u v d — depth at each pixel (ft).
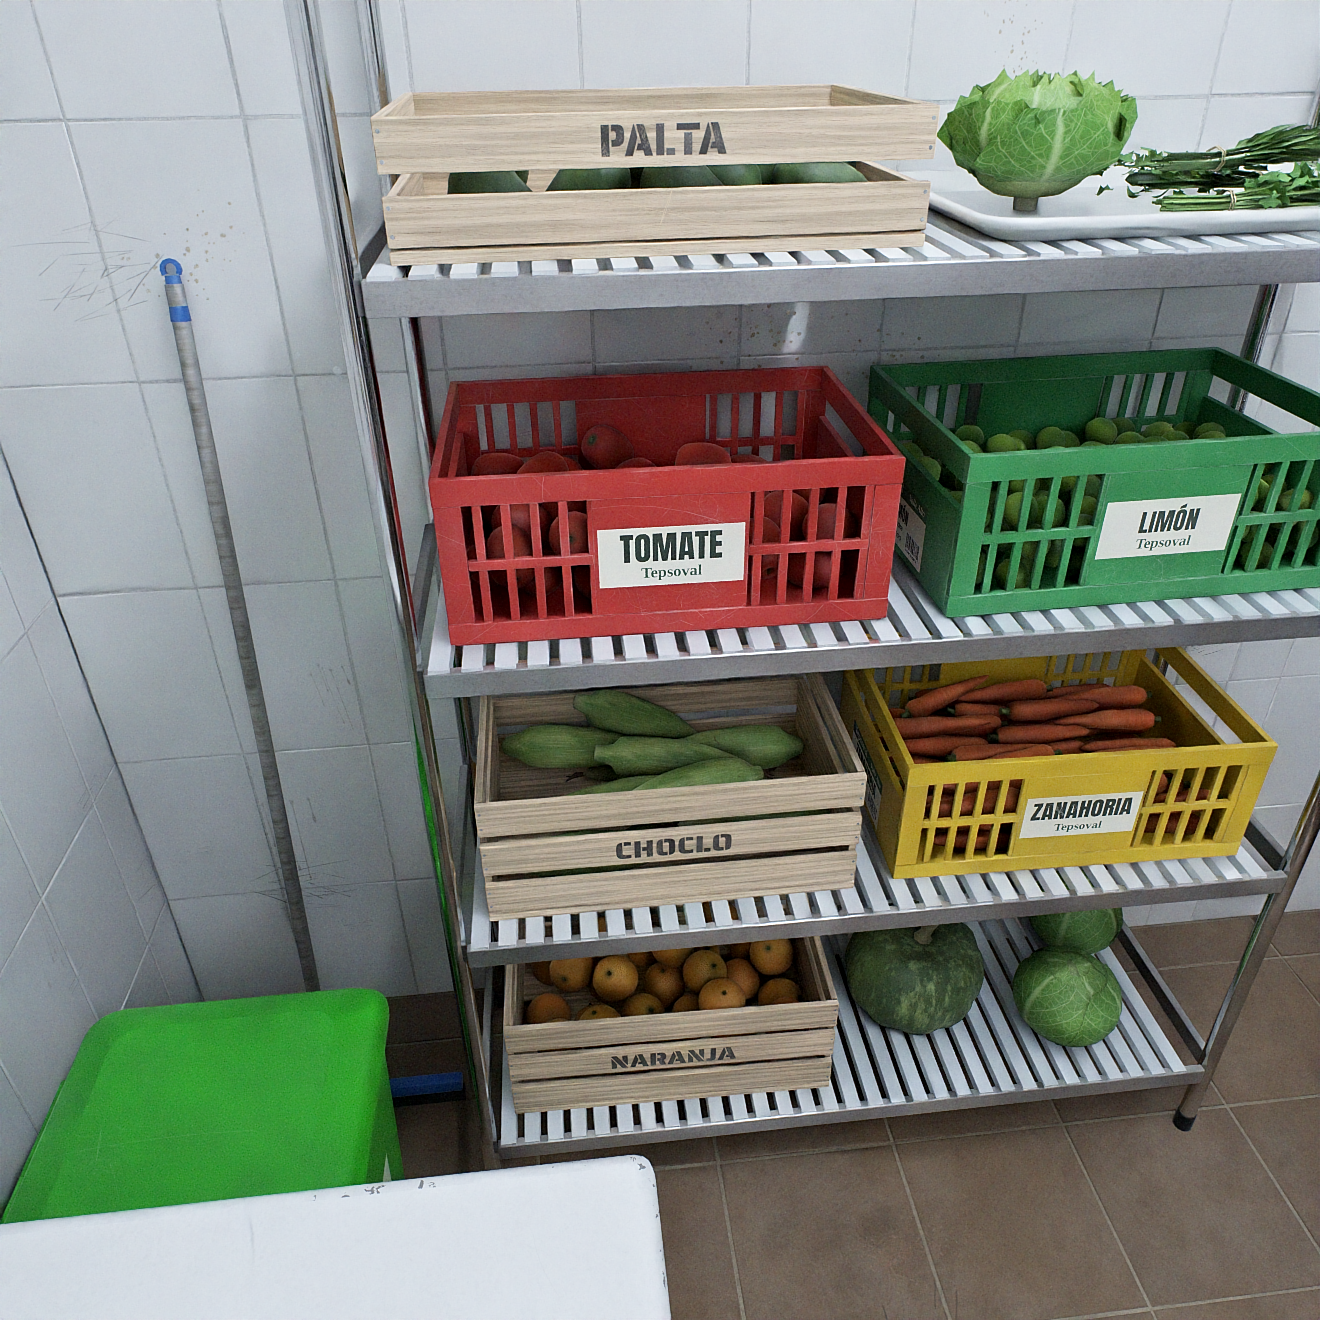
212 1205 2.560
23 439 4.516
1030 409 4.693
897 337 4.706
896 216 3.161
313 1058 3.921
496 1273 2.409
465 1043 4.735
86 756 5.128
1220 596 4.054
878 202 3.133
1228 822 4.700
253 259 4.236
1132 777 4.499
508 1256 2.442
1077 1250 5.224
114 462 4.612
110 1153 3.602
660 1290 2.386
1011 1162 5.627
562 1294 2.368
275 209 4.147
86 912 5.022
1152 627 3.894
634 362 4.639
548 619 3.764
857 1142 5.734
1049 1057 5.581
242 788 5.625
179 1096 3.789
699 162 3.013
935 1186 5.518
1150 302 4.750
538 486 3.486
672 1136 5.258
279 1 3.787
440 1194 2.572
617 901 4.550
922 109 3.012
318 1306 2.352
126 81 3.866
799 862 4.549
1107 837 4.679
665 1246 5.264
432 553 4.589
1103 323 4.778
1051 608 3.972
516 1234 2.486
